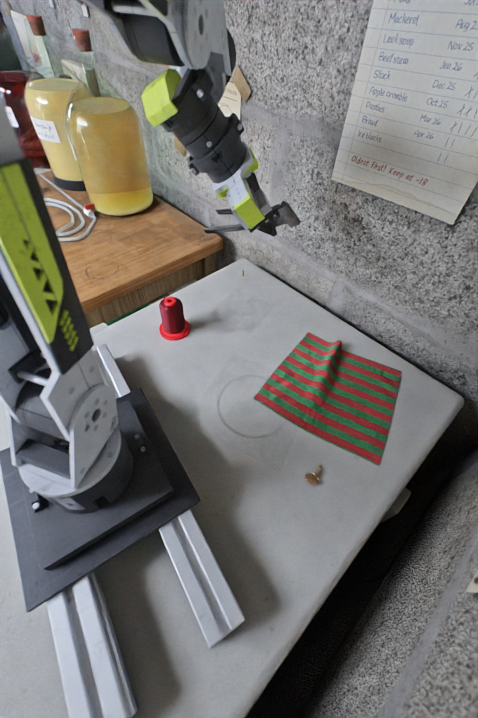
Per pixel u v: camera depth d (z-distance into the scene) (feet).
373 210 1.733
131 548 1.252
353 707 1.074
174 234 2.654
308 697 1.429
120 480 1.138
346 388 1.766
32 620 1.110
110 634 1.051
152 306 2.136
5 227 0.536
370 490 1.427
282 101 1.794
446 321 1.753
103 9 0.829
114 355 1.858
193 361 1.852
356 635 1.480
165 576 1.199
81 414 0.878
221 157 1.218
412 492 2.607
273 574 1.216
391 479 1.462
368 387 1.776
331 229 1.980
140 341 1.934
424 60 1.277
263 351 1.921
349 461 1.507
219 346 1.933
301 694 1.528
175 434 1.559
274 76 1.756
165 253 2.476
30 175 0.558
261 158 2.094
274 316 2.120
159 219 2.799
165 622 1.117
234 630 1.111
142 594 1.163
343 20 1.412
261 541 1.283
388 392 1.760
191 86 1.053
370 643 1.301
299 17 1.528
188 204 2.951
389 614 1.344
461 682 0.751
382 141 1.522
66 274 0.695
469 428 1.994
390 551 1.943
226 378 1.784
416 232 1.631
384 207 1.684
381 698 0.978
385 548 2.083
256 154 2.107
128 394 1.512
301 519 1.340
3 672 1.031
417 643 1.021
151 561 1.227
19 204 0.548
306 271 2.313
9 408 0.882
